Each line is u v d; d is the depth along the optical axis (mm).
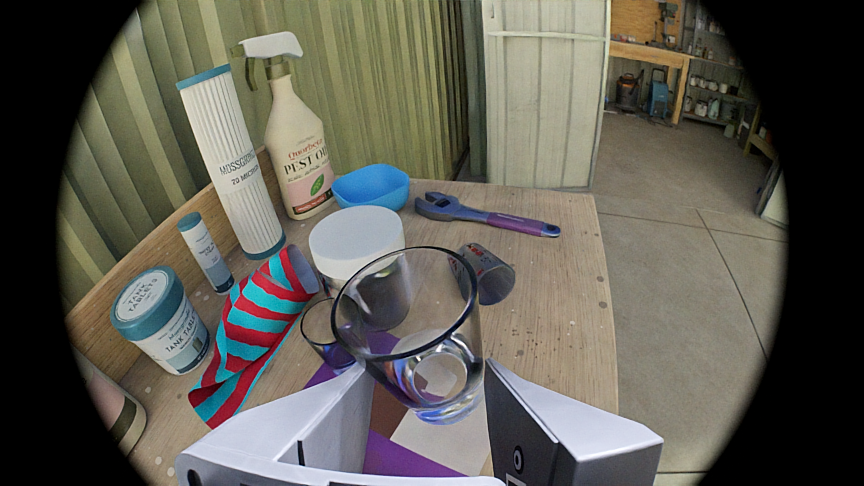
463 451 210
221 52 471
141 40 314
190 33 410
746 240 1480
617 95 3427
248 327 281
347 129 954
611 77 3644
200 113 289
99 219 328
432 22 1505
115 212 353
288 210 474
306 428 60
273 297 279
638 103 3392
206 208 384
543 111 1736
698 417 821
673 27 2846
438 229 429
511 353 275
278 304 284
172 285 247
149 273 265
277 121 395
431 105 1740
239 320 275
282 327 313
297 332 315
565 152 1903
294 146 416
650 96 3246
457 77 2158
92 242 305
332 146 918
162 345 238
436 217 440
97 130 302
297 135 413
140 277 262
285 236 447
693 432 785
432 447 215
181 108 438
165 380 264
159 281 254
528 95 1679
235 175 343
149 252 303
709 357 991
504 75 1621
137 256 287
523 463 68
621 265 1494
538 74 1612
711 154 2474
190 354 267
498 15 1417
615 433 52
